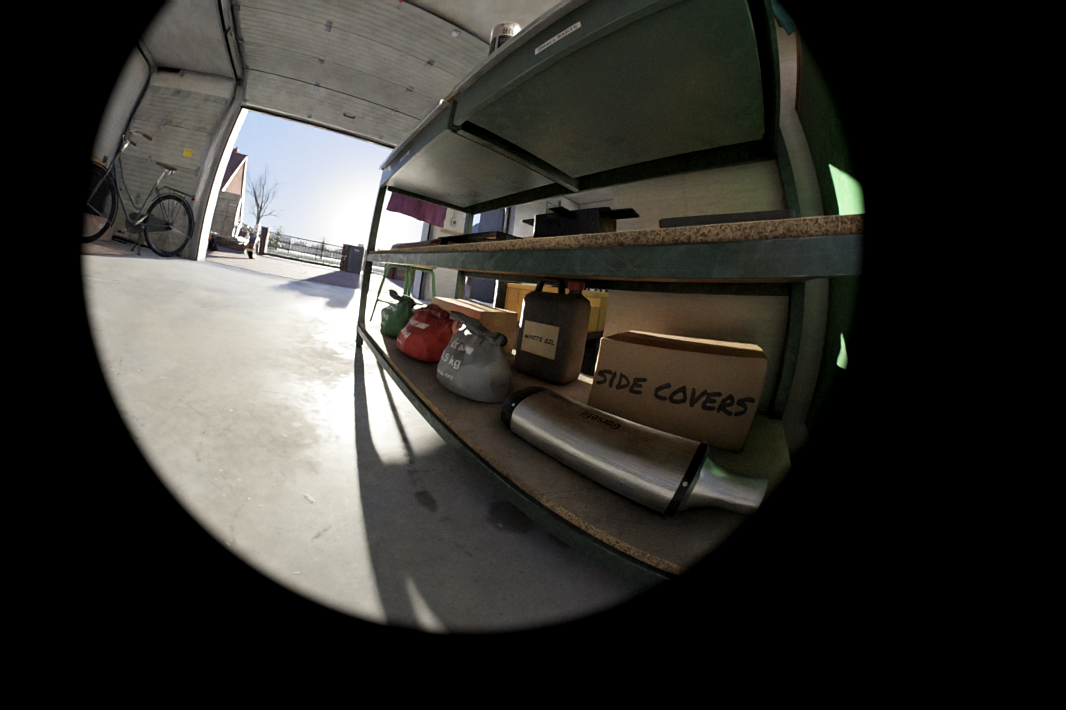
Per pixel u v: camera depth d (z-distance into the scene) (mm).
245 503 146
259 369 555
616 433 246
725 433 222
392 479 321
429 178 997
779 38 243
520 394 391
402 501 271
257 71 2045
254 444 274
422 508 263
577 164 707
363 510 230
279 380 545
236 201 3801
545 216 436
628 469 189
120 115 987
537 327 702
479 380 508
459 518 251
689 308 517
